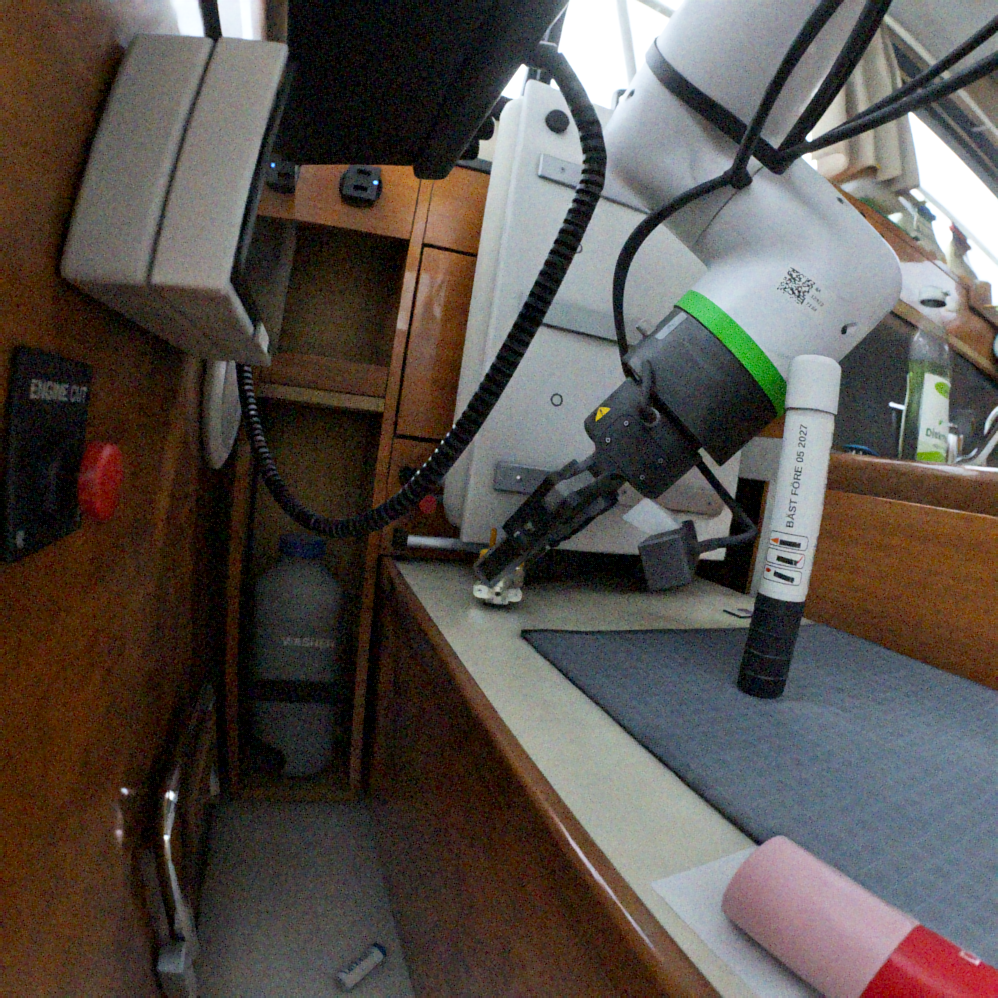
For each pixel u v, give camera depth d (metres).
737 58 0.236
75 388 0.137
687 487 0.523
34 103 0.080
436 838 0.296
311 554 0.554
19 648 0.117
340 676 0.595
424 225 0.503
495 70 0.188
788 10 0.204
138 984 0.174
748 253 0.305
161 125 0.117
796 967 0.095
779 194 0.281
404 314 0.510
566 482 0.341
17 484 0.109
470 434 0.242
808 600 0.505
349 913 0.393
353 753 0.550
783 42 0.219
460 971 0.237
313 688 0.546
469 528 0.456
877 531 0.437
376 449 0.533
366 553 0.530
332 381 0.497
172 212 0.122
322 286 0.595
